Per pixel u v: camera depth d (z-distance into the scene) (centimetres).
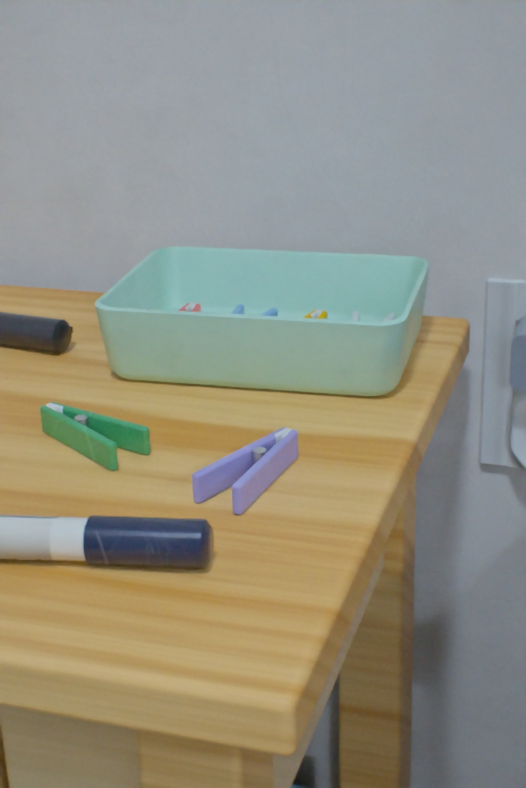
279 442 50.5
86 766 43.9
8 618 41.6
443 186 67.2
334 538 45.8
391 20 64.6
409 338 59.1
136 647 39.8
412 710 81.1
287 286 66.5
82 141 72.6
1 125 73.8
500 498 73.3
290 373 57.6
